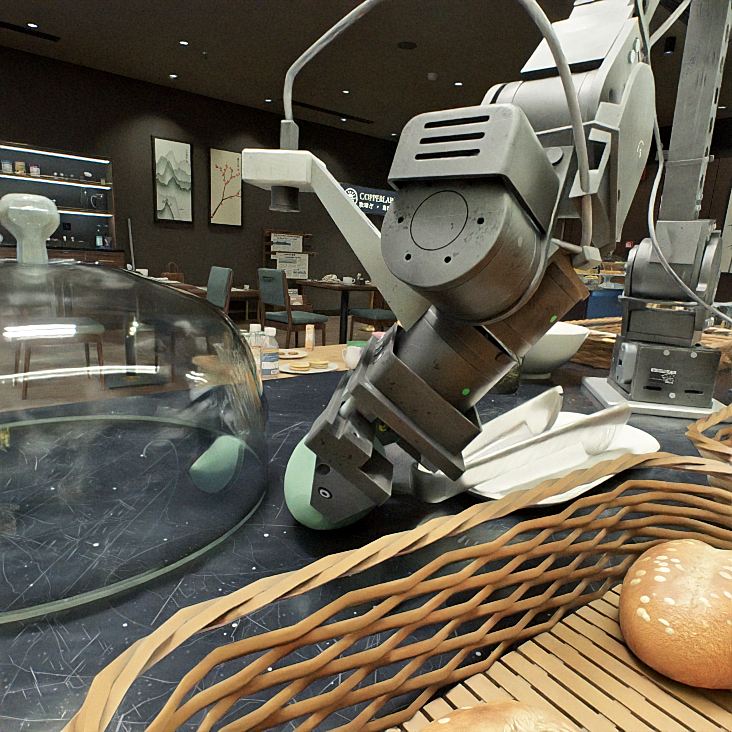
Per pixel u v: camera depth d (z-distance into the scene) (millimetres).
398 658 186
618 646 224
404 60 5079
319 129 7851
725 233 6478
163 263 6807
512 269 216
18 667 202
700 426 358
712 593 202
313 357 2550
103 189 6196
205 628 150
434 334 267
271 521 318
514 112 197
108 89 6043
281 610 241
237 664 209
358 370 264
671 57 4662
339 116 7272
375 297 7907
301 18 4292
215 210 7071
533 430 473
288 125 281
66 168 5924
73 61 5722
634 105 249
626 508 282
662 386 602
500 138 198
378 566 279
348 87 6016
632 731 184
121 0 4178
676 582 209
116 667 129
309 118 7552
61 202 5958
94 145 6063
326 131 7932
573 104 215
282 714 160
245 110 7089
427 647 191
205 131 6813
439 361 265
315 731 182
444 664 215
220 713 147
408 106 6641
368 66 5300
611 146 231
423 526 201
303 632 164
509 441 464
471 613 210
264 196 7507
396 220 228
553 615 237
